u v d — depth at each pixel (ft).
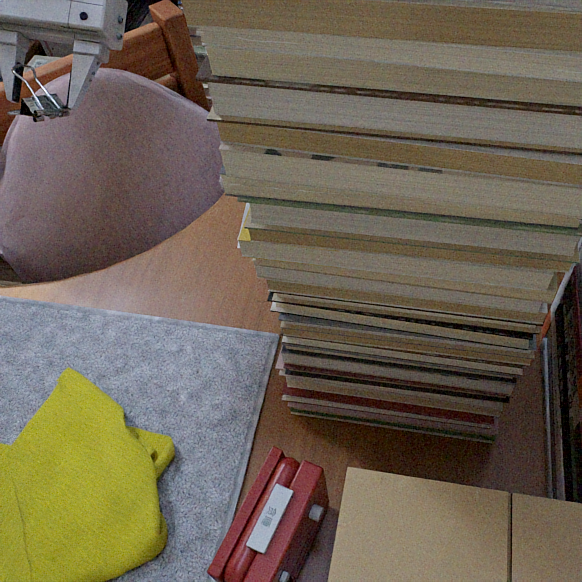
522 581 1.361
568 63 0.858
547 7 0.805
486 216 1.146
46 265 2.715
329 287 1.482
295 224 1.251
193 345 2.226
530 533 1.424
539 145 0.992
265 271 1.470
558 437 1.823
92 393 2.060
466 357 1.650
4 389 2.119
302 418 2.064
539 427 2.041
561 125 0.957
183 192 2.889
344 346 1.724
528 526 1.433
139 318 2.299
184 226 2.951
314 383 1.911
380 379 1.794
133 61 2.863
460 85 0.927
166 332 2.261
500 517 1.446
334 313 1.603
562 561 1.386
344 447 2.001
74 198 2.618
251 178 1.132
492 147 1.004
